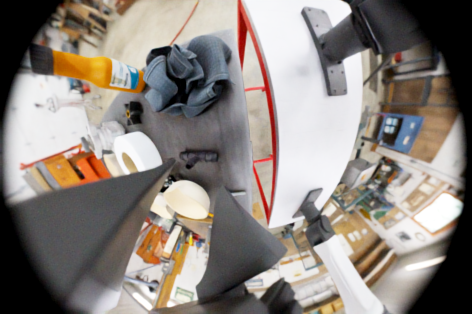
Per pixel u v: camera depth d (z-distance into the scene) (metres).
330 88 0.076
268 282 1.169
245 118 0.131
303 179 0.182
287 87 0.098
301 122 0.122
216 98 0.112
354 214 1.742
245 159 0.165
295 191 0.203
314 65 0.068
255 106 0.821
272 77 0.094
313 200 0.217
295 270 1.261
